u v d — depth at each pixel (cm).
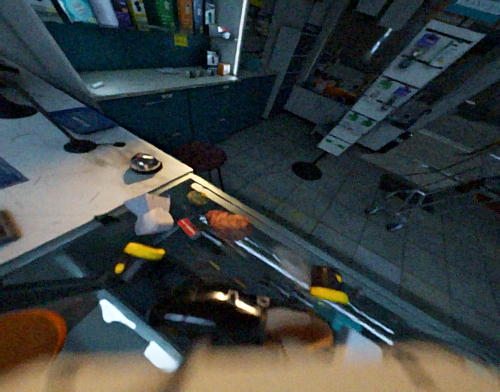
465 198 248.6
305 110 284.2
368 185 215.9
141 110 101.0
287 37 174.9
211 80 124.6
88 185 40.5
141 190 42.8
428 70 89.6
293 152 228.2
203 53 127.1
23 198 35.4
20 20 59.9
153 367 5.0
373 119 120.3
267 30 158.1
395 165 268.6
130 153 50.1
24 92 32.5
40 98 57.4
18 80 61.2
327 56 342.2
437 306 130.0
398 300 39.4
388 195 198.7
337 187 199.3
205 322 24.8
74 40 81.7
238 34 116.4
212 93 132.1
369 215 179.9
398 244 162.3
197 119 142.0
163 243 73.9
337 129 138.4
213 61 133.6
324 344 24.5
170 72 115.8
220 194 48.3
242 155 199.7
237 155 197.6
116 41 92.6
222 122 172.0
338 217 168.2
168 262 67.7
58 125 39.9
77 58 86.9
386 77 100.7
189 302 26.9
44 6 64.4
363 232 162.5
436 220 199.4
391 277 137.6
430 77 91.1
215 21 118.0
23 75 63.9
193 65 135.3
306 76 280.5
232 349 56.8
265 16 147.8
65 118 53.3
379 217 181.3
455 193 251.8
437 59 82.9
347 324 42.4
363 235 160.1
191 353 8.2
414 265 150.3
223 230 35.1
